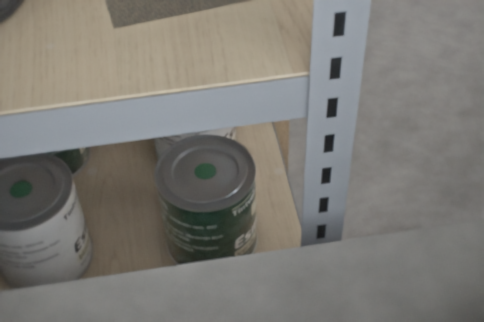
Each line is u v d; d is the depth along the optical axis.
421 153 2.003
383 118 2.102
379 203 1.888
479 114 2.100
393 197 1.900
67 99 0.500
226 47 0.533
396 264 0.571
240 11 0.562
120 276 0.572
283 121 1.817
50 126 0.506
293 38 0.537
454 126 2.070
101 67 0.522
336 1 0.464
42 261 0.757
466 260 0.572
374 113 2.117
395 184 1.930
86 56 0.531
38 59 0.530
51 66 0.524
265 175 0.909
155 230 0.856
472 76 2.214
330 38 0.485
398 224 1.839
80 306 0.555
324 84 0.515
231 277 0.568
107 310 0.552
